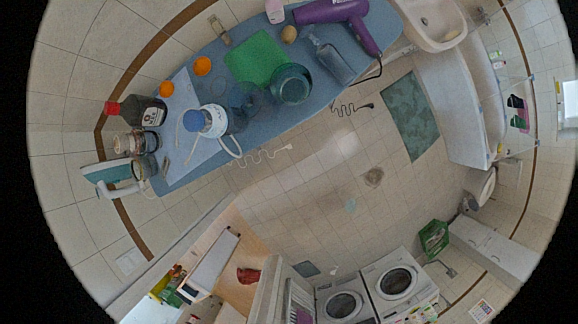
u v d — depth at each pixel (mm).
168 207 569
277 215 1279
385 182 1290
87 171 148
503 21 412
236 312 1114
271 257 1220
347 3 335
